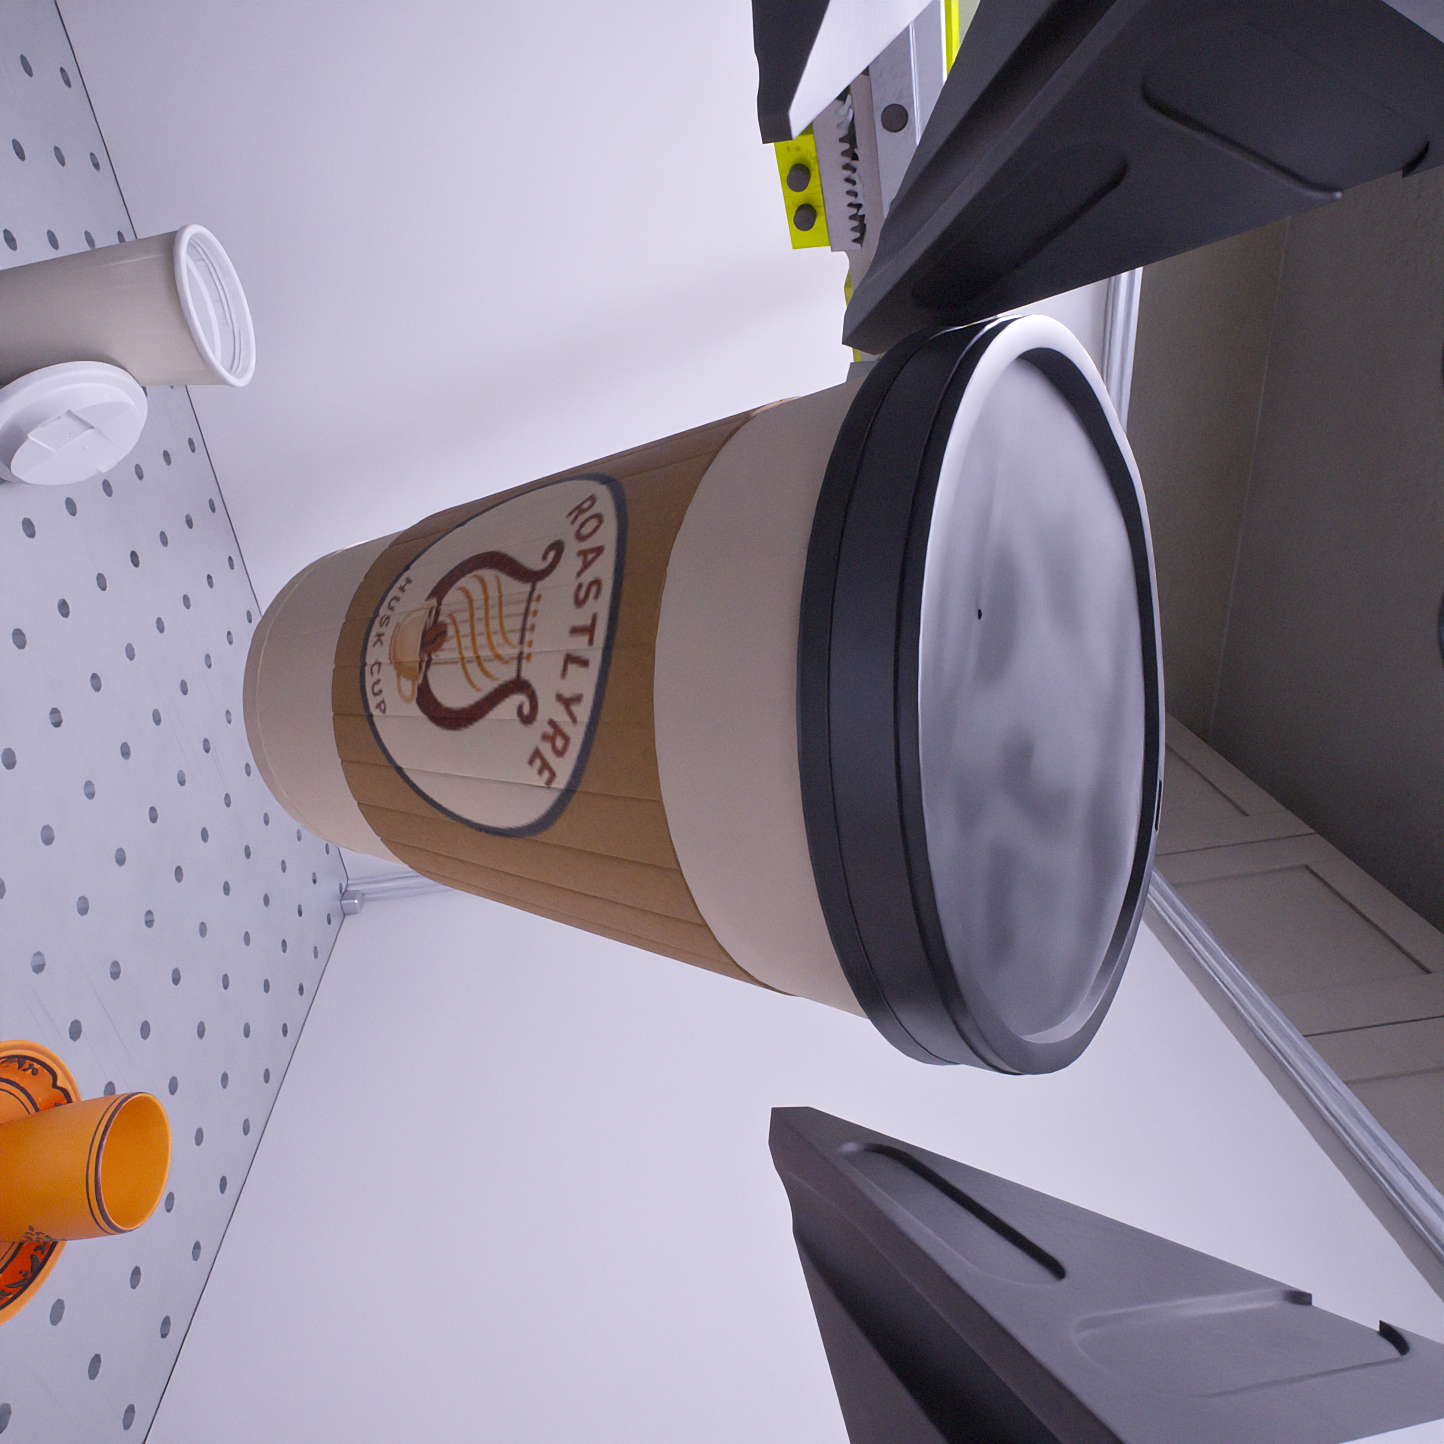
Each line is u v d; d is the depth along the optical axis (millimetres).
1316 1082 679
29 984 517
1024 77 87
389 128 723
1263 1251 597
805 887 97
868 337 116
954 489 87
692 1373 568
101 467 574
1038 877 116
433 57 705
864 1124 711
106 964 587
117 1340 553
